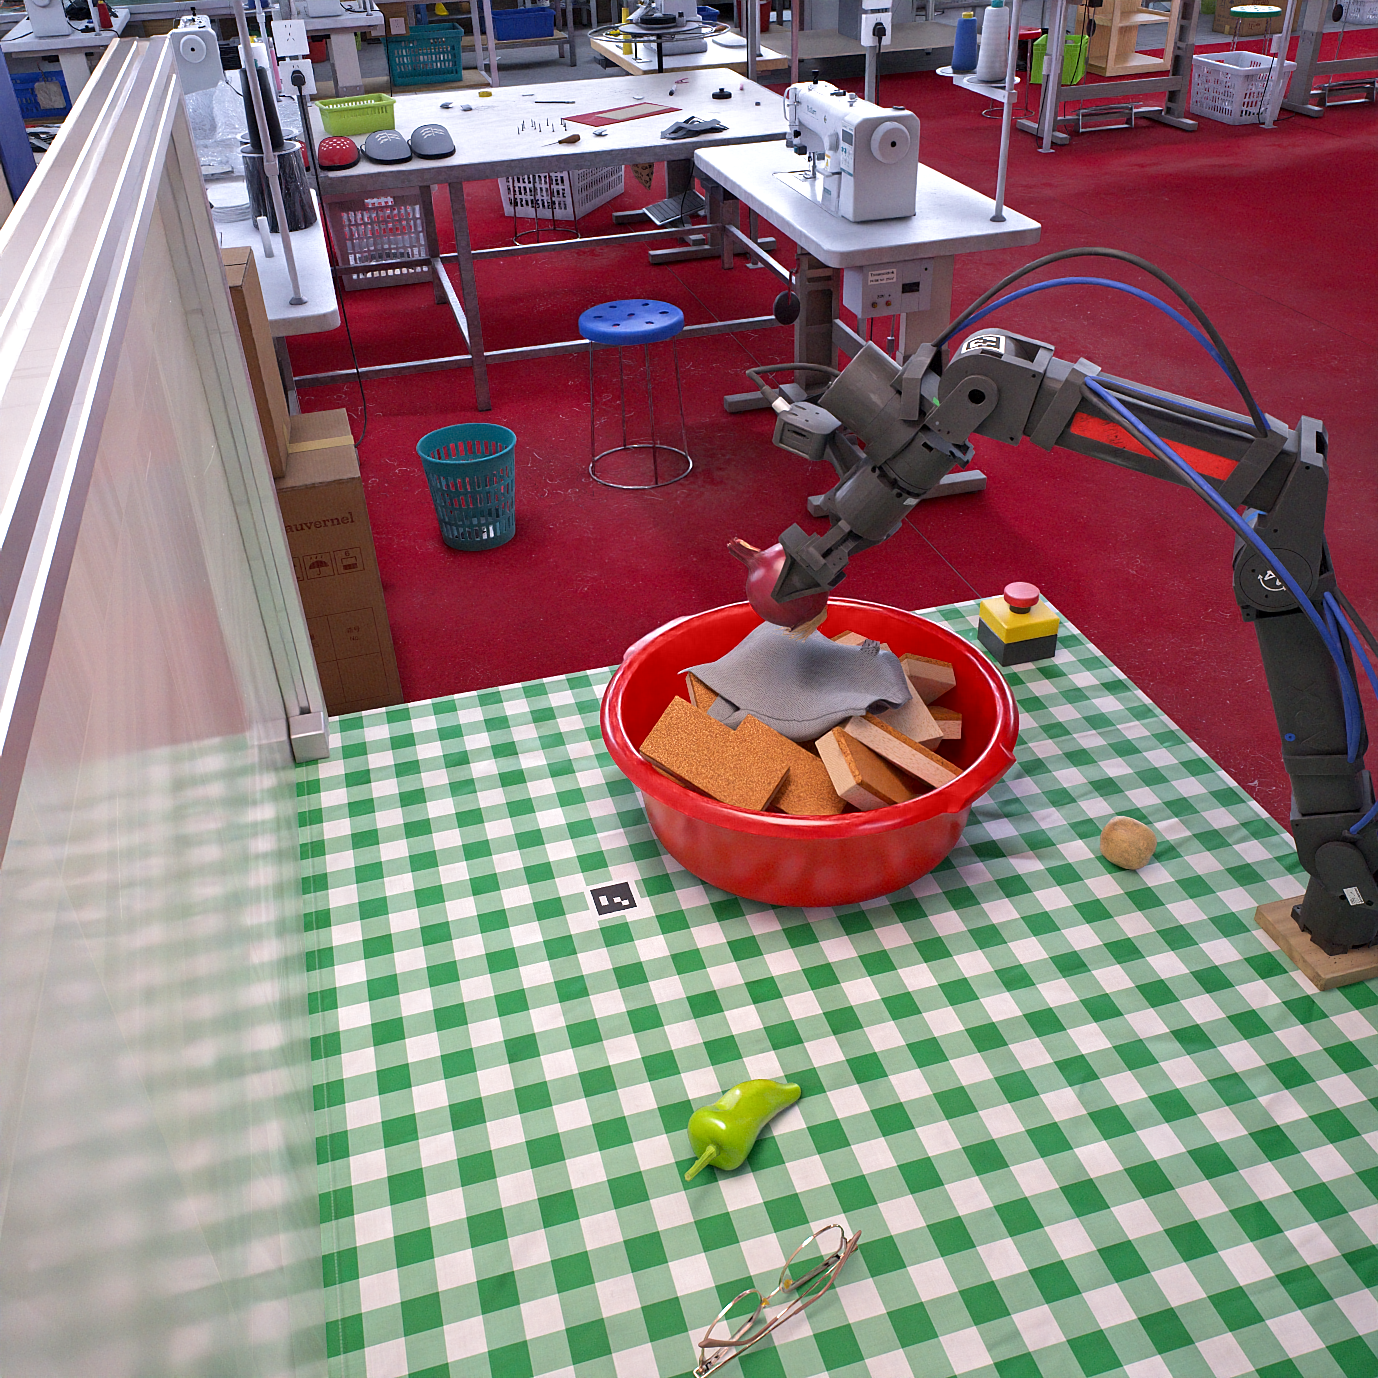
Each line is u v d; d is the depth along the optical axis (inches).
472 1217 38.06
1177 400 38.18
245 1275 26.23
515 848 51.49
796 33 334.30
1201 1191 37.90
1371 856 41.93
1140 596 126.41
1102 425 37.98
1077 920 47.11
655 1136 40.13
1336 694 39.79
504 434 139.55
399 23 319.35
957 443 39.38
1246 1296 35.24
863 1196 38.16
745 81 193.23
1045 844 50.55
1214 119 301.34
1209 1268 35.94
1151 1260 36.19
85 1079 18.04
